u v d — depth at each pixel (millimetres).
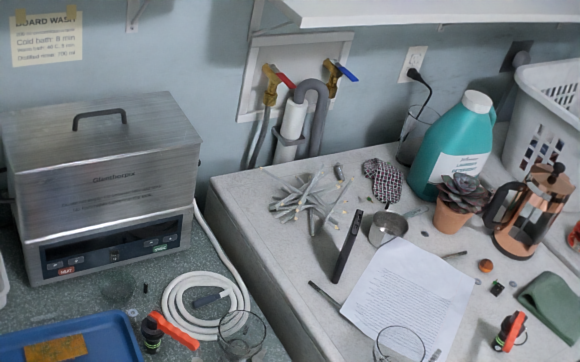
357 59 1423
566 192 1153
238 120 1337
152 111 1052
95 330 999
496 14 1098
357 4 959
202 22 1129
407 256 1205
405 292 1125
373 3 981
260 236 1166
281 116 1401
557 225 1410
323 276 1116
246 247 1178
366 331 1027
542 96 1352
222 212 1251
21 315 991
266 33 1228
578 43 1909
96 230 1018
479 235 1314
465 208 1208
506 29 1657
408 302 1106
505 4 1167
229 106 1312
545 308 1146
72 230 990
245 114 1337
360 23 932
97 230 1019
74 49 1022
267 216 1217
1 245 1103
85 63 1054
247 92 1295
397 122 1682
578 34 1891
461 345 1047
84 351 946
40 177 880
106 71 1089
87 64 1058
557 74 1585
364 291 1106
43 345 940
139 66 1121
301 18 867
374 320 1054
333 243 1194
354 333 1022
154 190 1028
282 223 1210
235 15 1158
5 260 1077
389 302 1096
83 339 967
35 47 979
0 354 917
